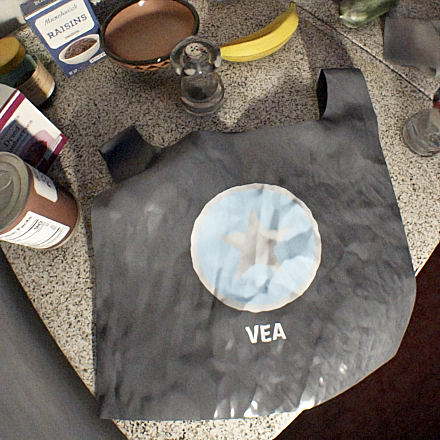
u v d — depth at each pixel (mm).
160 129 408
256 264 330
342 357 281
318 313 300
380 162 378
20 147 321
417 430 872
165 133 405
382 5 473
